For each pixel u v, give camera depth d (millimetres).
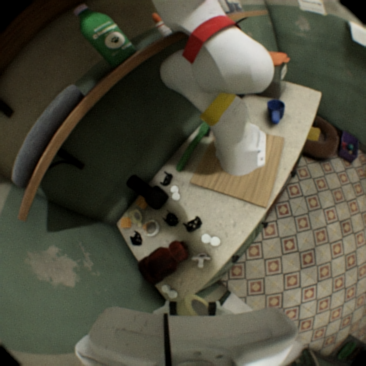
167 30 236
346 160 813
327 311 455
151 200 528
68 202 442
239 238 400
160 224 539
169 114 552
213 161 544
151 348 67
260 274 881
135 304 317
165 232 515
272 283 808
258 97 603
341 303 410
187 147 601
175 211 535
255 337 75
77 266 284
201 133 596
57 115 178
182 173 597
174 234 497
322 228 784
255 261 943
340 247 637
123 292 331
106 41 185
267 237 979
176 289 405
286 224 948
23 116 207
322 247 727
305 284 678
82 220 474
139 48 325
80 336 123
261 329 83
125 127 466
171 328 98
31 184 174
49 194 374
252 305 791
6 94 122
